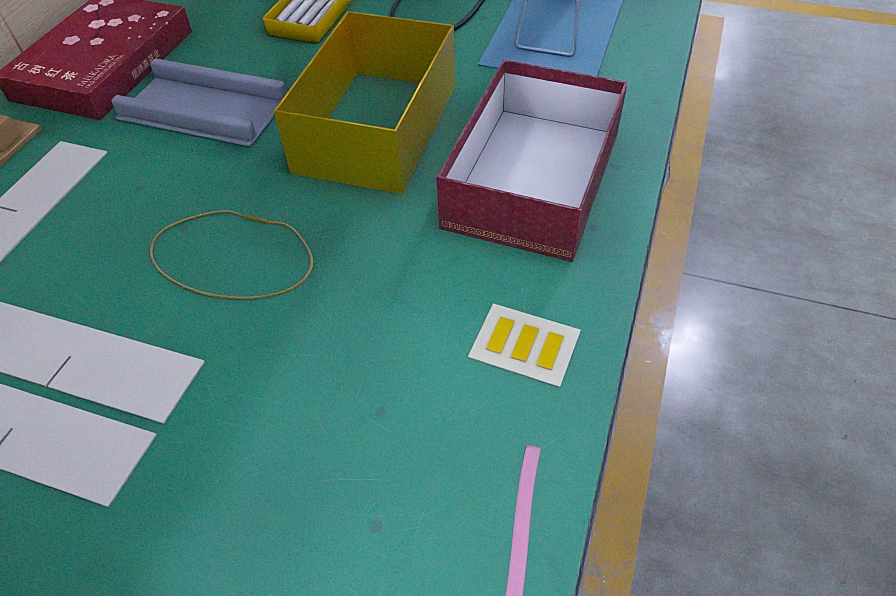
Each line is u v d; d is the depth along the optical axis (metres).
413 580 0.426
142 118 0.721
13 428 0.499
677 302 1.593
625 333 0.538
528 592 0.420
